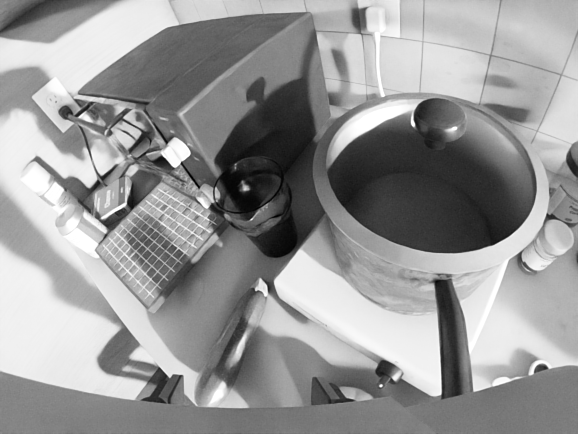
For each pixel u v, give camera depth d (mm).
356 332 283
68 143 566
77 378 773
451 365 139
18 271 542
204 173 366
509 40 293
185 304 414
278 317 373
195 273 444
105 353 856
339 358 323
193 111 285
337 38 468
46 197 493
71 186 609
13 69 401
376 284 240
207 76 307
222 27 428
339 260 303
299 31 373
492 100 379
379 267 207
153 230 479
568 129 318
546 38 256
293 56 384
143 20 586
